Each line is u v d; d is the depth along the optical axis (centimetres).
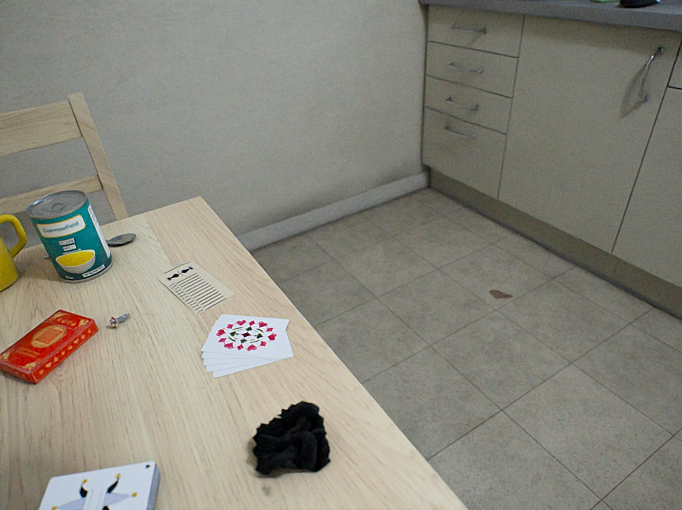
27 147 109.4
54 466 42.7
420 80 213.8
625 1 130.4
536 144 173.5
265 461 40.3
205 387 49.2
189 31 154.1
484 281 179.0
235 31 161.7
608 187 155.2
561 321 158.8
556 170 170.0
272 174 195.7
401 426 129.3
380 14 187.8
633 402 130.9
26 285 66.5
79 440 44.8
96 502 38.0
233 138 179.3
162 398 48.3
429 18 197.2
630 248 156.0
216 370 50.9
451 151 214.2
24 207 114.3
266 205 201.2
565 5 142.3
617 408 129.7
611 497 110.1
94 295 63.5
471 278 181.1
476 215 219.7
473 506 110.4
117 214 125.8
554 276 178.9
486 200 215.0
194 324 57.4
